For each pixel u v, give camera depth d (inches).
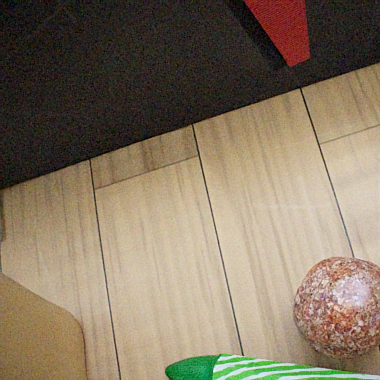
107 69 9.41
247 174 10.30
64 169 11.38
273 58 3.08
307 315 8.07
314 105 10.44
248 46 9.52
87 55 9.09
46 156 10.97
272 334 9.18
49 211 11.13
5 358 7.70
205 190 10.41
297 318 8.27
